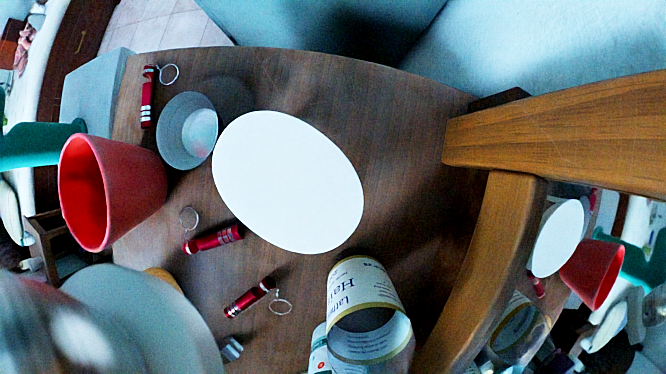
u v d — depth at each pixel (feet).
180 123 0.648
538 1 0.266
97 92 1.033
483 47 0.613
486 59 0.604
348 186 0.460
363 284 0.452
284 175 0.465
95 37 2.663
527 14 0.333
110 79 1.015
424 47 1.282
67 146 0.386
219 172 0.473
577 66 0.212
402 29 1.263
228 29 1.638
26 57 1.332
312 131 0.449
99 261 3.248
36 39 1.328
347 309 0.388
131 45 2.950
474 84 0.702
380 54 1.750
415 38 1.324
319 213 0.471
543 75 0.336
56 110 2.354
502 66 0.515
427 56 1.226
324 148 0.452
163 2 2.790
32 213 2.091
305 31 1.596
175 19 2.849
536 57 0.349
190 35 2.892
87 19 2.185
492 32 0.538
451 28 0.870
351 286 0.458
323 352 0.575
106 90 1.027
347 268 0.545
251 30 1.654
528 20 0.338
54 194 2.675
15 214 1.669
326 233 0.477
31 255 1.859
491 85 0.589
